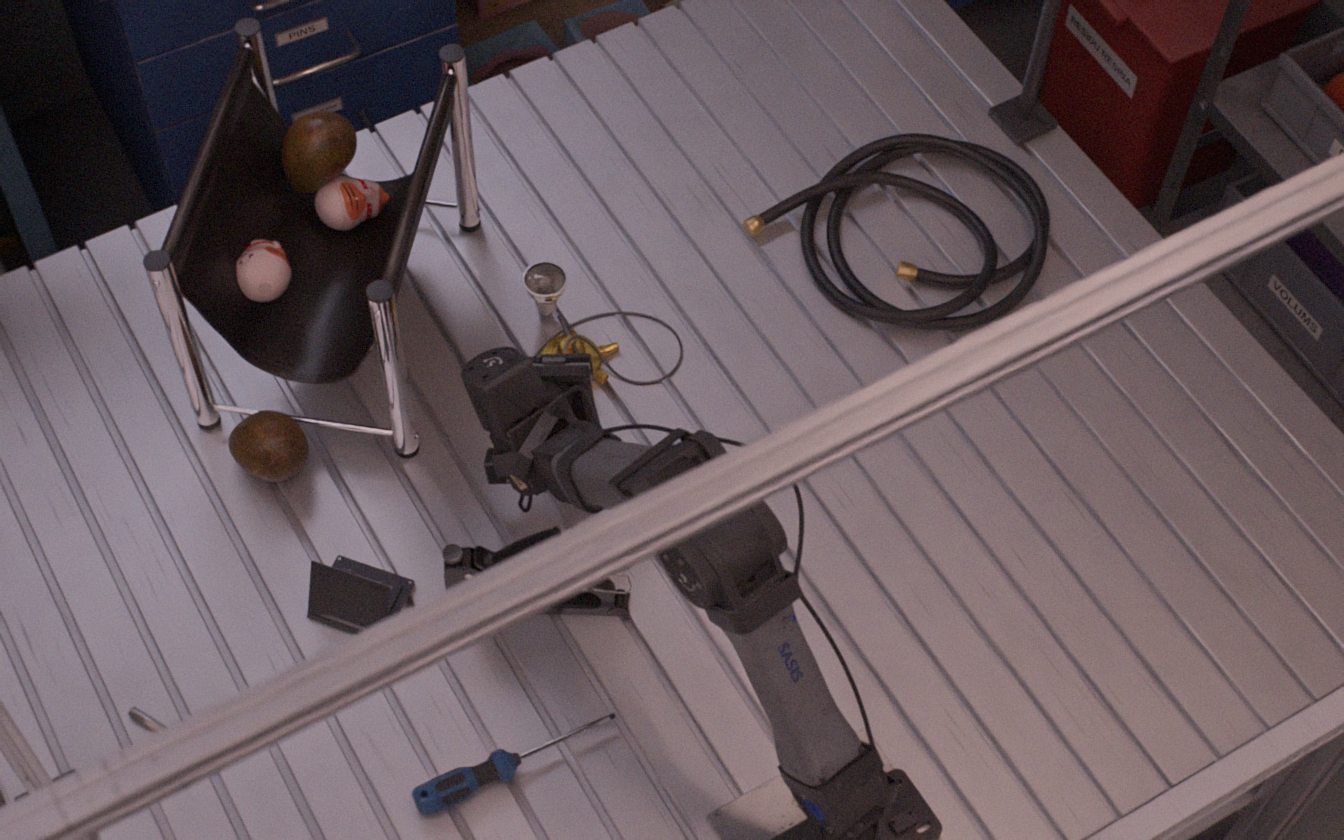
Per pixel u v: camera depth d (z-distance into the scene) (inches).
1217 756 73.18
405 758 72.08
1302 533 78.88
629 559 32.77
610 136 90.28
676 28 93.67
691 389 81.73
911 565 77.14
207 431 80.06
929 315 82.78
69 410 80.51
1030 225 87.15
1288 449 80.62
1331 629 75.90
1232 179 132.60
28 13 126.56
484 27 126.98
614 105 90.76
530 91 91.15
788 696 63.57
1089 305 35.37
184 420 80.35
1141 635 75.58
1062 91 129.51
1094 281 35.69
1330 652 75.33
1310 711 74.02
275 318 78.94
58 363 81.84
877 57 92.84
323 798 71.12
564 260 85.50
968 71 92.44
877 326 84.21
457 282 84.69
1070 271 85.71
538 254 85.66
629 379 81.80
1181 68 117.51
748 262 85.64
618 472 64.08
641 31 94.16
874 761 65.34
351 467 79.21
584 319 83.54
